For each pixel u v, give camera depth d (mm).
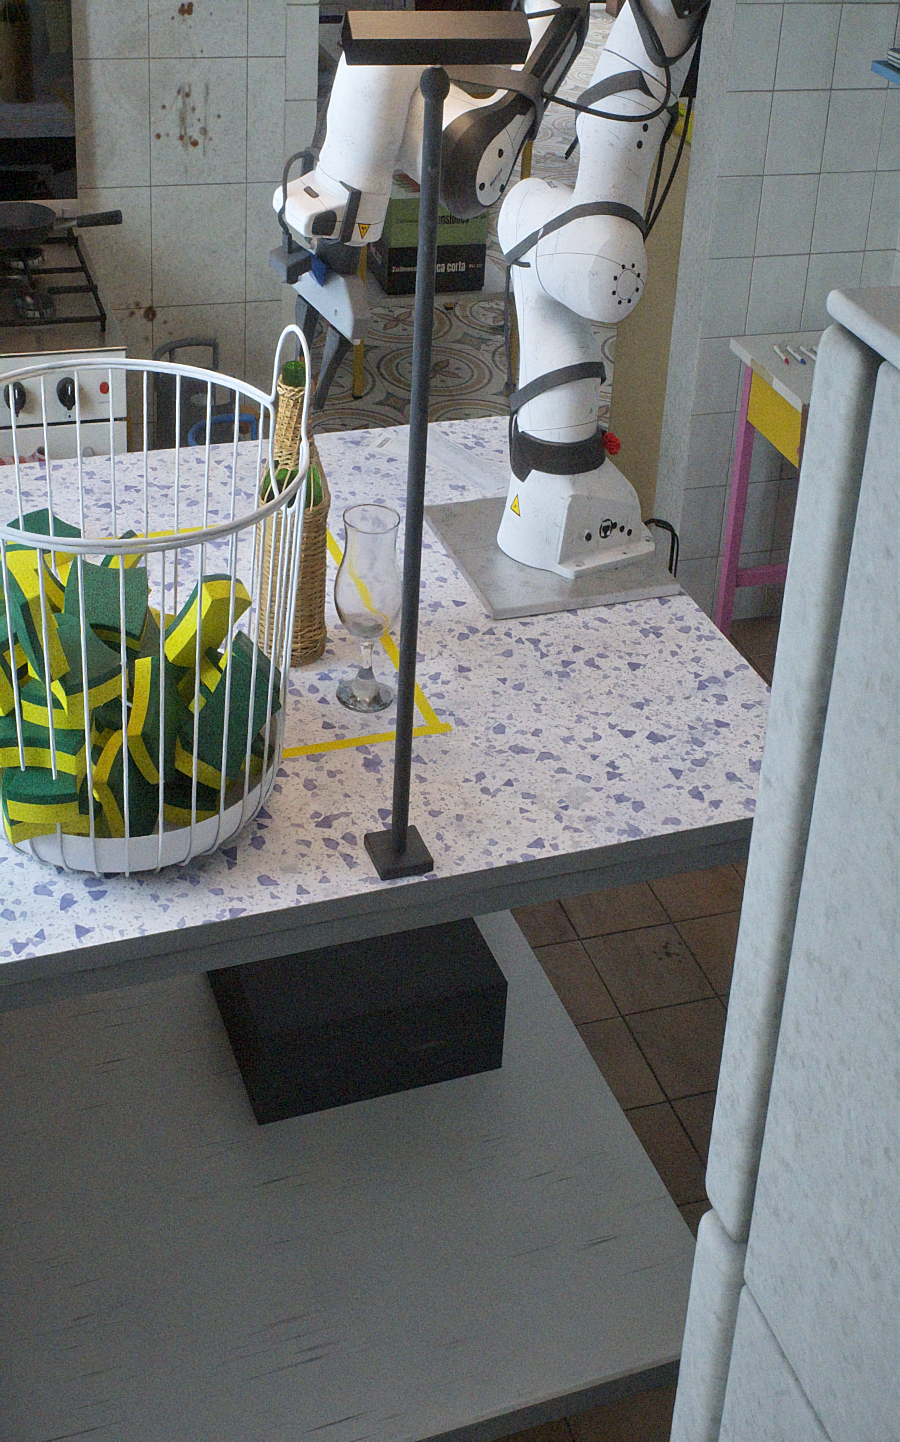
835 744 971
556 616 2289
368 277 5420
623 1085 3025
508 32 1537
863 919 957
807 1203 1041
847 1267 1002
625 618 2298
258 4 3428
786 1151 1061
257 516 1658
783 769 1029
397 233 5230
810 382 3808
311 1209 2416
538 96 1939
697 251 4016
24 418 2981
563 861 1878
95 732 1811
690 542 4242
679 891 3477
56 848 1742
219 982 2704
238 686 1796
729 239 3968
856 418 933
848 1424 1015
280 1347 2229
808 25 3836
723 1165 1145
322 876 1813
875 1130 962
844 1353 1013
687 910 3429
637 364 4442
